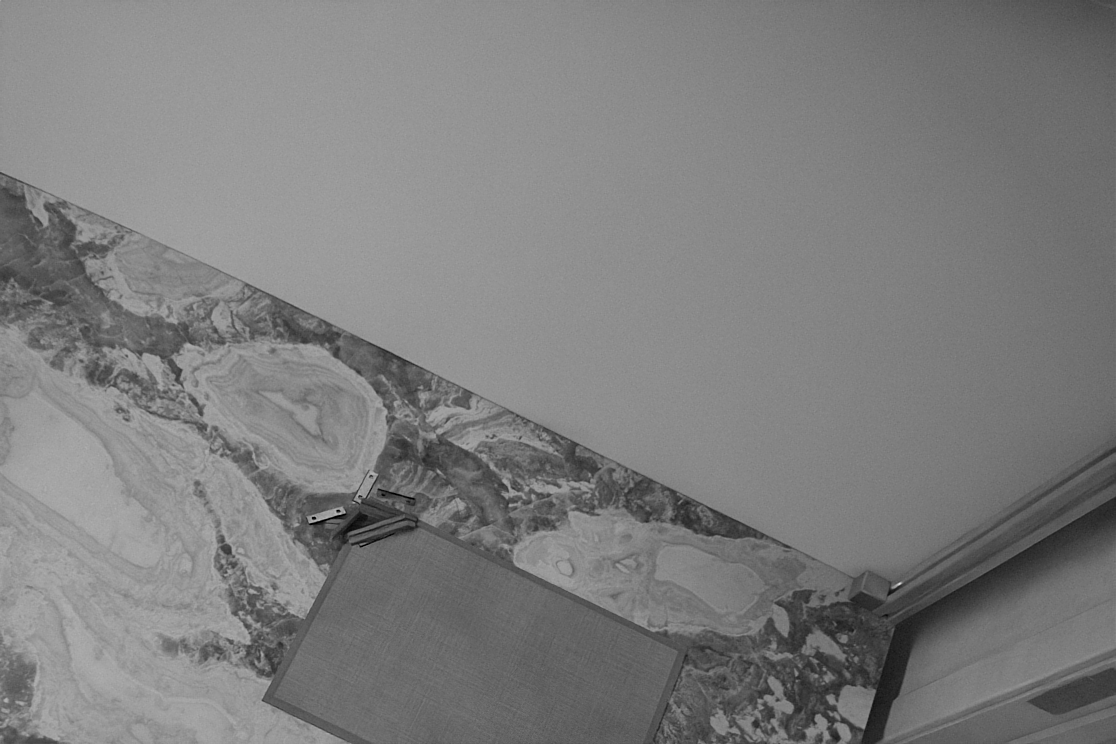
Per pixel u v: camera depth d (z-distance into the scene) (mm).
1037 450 769
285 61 743
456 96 710
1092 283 625
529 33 640
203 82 795
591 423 987
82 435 946
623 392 926
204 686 895
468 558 967
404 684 920
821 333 765
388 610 939
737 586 1007
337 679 912
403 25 673
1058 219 598
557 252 807
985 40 532
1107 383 685
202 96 810
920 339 727
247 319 1009
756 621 999
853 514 941
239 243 968
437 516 979
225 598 922
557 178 740
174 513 938
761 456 924
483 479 998
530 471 1009
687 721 957
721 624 992
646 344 858
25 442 936
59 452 938
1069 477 763
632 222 748
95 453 943
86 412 954
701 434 932
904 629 1128
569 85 664
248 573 932
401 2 657
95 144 919
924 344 729
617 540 1001
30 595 895
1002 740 921
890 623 1022
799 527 994
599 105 668
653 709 951
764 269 734
